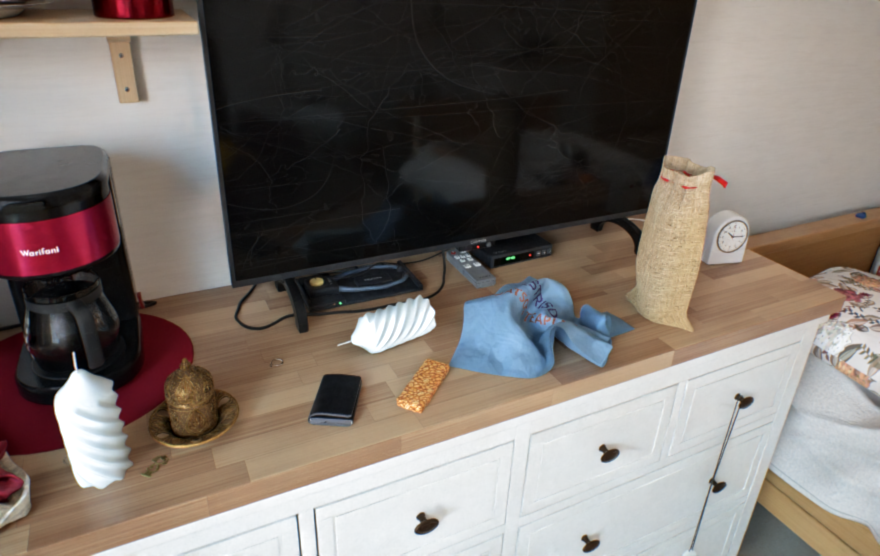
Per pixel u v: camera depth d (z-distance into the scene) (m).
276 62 0.986
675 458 1.286
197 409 0.841
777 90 1.783
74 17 0.847
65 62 0.982
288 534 0.875
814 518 1.583
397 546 0.995
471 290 1.278
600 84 1.297
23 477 0.765
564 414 1.052
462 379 1.008
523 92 1.220
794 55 1.755
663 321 1.178
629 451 1.193
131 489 0.778
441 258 1.408
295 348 1.069
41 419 0.882
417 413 0.929
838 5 1.752
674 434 1.245
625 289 1.307
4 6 0.756
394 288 1.257
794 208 2.064
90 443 0.746
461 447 0.967
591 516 1.228
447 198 1.241
